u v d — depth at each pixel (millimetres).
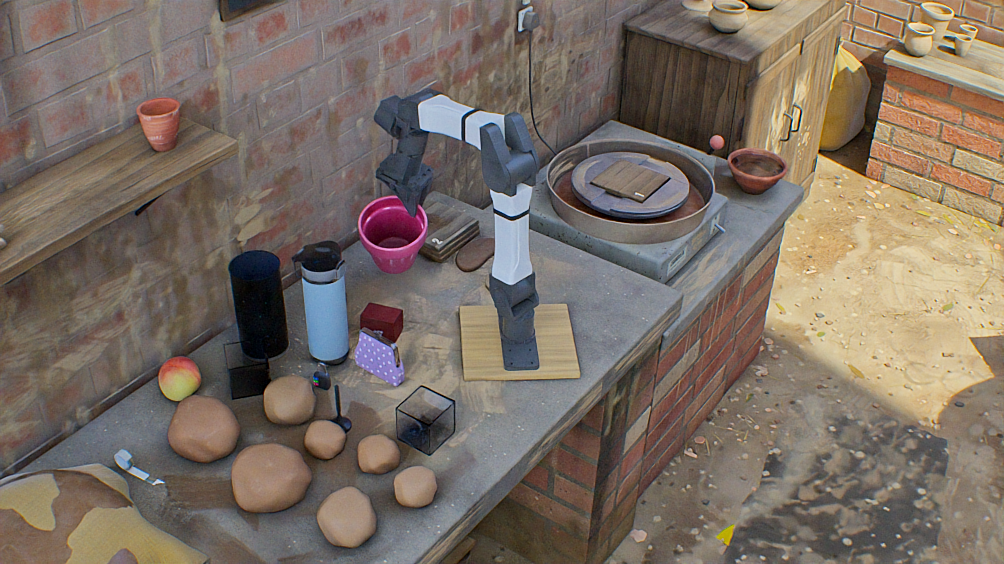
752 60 3056
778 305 3618
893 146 4211
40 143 1697
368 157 2451
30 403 1873
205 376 2096
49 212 1611
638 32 3212
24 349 1813
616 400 2331
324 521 1732
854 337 3486
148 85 1846
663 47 3201
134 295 2003
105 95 1773
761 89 3241
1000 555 2716
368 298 2314
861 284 3731
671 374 2727
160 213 1981
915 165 4186
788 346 3444
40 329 1829
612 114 3409
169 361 2019
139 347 2060
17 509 1623
